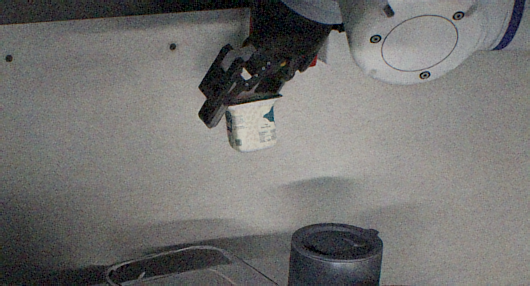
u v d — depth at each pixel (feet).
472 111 4.790
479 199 5.009
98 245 4.396
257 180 4.539
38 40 3.962
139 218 4.413
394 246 4.943
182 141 4.340
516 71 4.787
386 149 4.709
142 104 4.212
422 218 4.935
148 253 4.495
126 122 4.219
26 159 4.134
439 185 4.893
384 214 4.849
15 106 4.033
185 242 4.538
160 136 4.296
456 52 2.742
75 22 3.984
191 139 4.351
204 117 3.605
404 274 5.032
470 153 4.881
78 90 4.095
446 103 4.723
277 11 3.289
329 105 4.515
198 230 4.536
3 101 4.009
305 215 4.698
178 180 4.406
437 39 2.700
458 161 4.875
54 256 4.346
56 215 4.275
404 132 4.706
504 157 4.960
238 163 4.473
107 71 4.106
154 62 4.159
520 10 2.719
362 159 4.685
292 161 4.563
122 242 4.430
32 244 4.289
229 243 4.618
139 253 4.480
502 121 4.872
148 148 4.299
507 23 2.740
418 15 2.631
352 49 2.734
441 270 5.102
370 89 4.555
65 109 4.108
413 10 2.616
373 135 4.655
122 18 4.042
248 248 4.663
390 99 4.611
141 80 4.170
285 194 4.618
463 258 5.121
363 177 4.726
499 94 4.805
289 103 4.444
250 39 3.403
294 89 4.425
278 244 4.710
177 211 4.463
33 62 3.989
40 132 4.110
